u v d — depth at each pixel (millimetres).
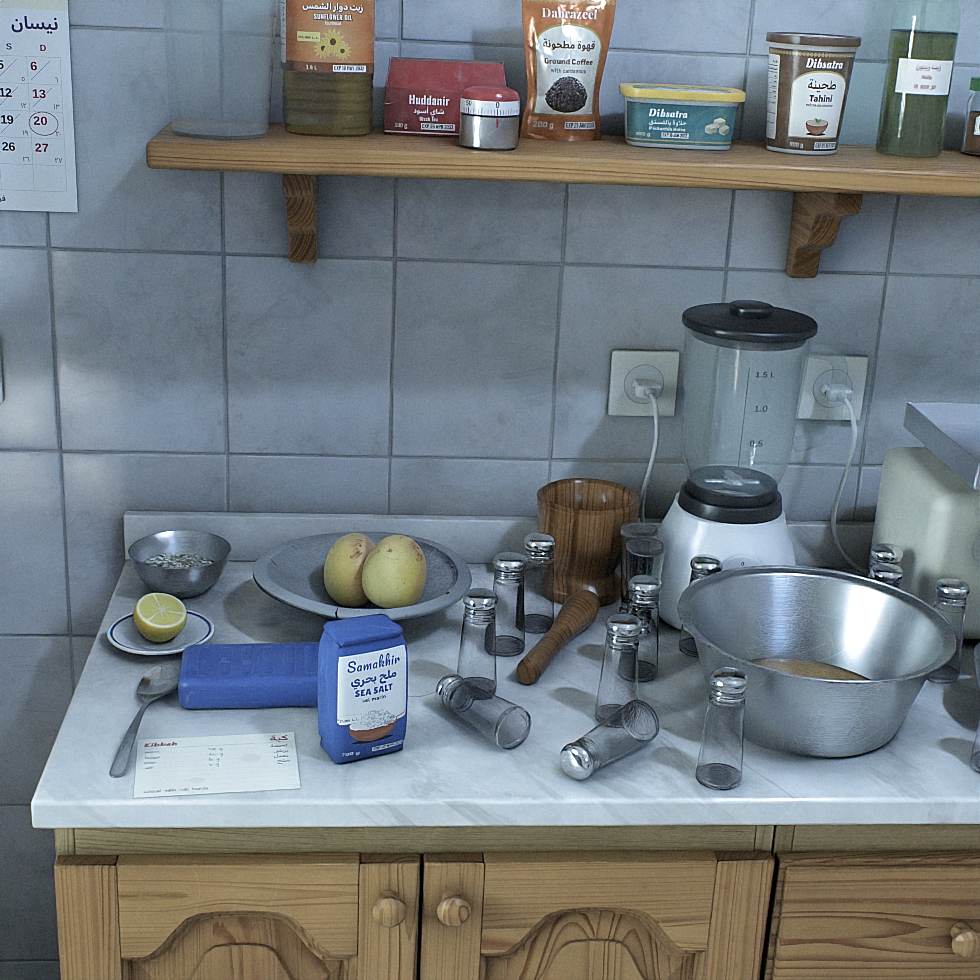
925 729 1529
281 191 1729
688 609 1527
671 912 1448
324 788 1368
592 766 1389
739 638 1618
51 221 1720
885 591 1595
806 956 1479
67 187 1705
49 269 1740
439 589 1698
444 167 1516
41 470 1822
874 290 1828
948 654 1451
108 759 1398
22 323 1758
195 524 1840
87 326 1765
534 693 1564
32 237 1725
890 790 1411
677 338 1829
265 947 1426
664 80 1721
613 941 1458
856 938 1476
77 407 1798
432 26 1680
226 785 1363
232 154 1494
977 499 1653
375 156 1506
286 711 1502
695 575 1640
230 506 1857
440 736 1469
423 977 1451
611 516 1725
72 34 1652
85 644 1905
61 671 1916
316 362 1803
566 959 1459
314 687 1500
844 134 1759
